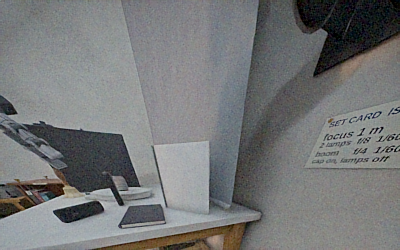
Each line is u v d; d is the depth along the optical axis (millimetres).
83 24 929
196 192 390
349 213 261
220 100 285
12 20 832
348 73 211
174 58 400
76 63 1010
